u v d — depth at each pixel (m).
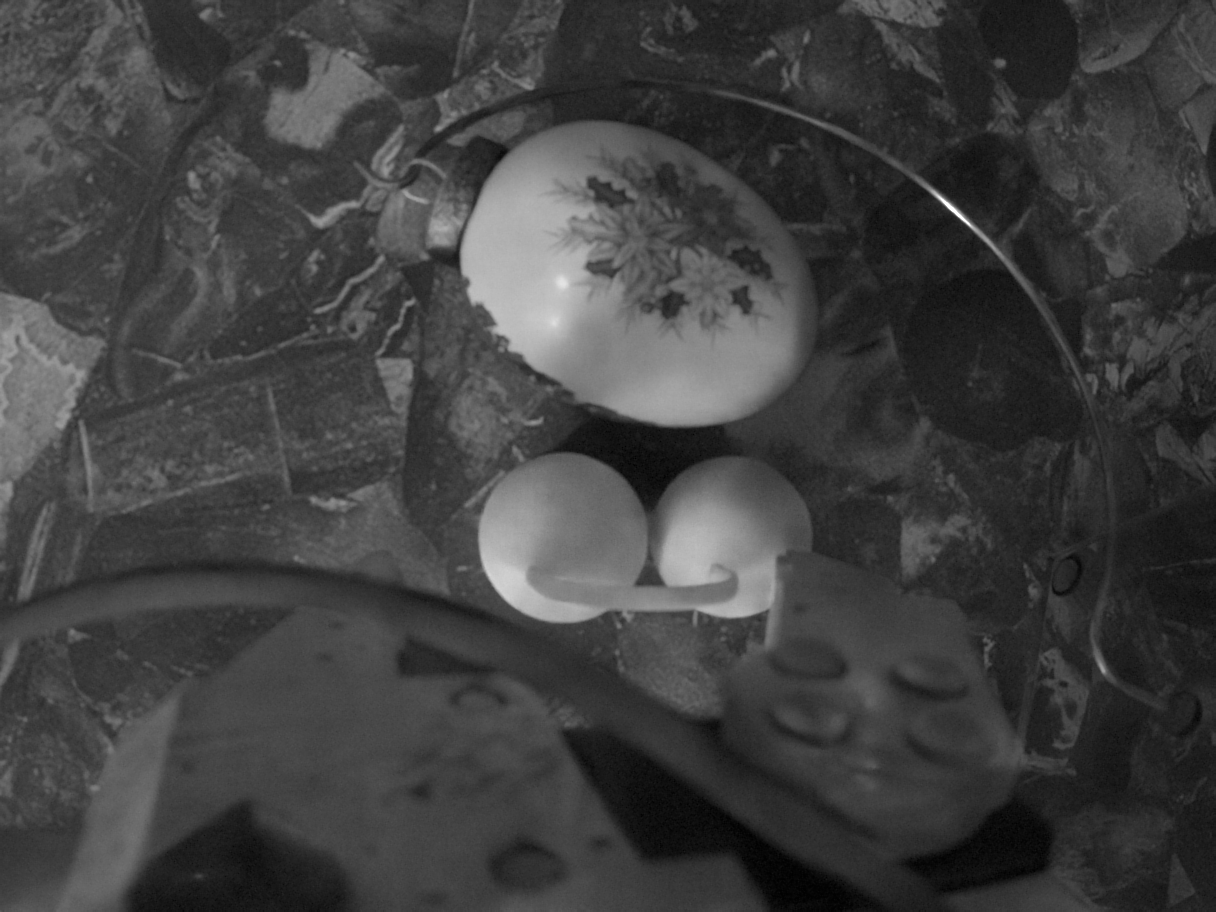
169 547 0.161
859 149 0.193
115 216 0.156
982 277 0.203
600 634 0.184
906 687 0.071
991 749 0.063
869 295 0.196
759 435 0.190
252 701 0.067
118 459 0.158
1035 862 0.061
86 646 0.158
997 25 0.202
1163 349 0.219
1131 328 0.216
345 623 0.102
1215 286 0.224
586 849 0.054
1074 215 0.210
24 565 0.154
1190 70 0.219
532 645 0.056
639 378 0.141
